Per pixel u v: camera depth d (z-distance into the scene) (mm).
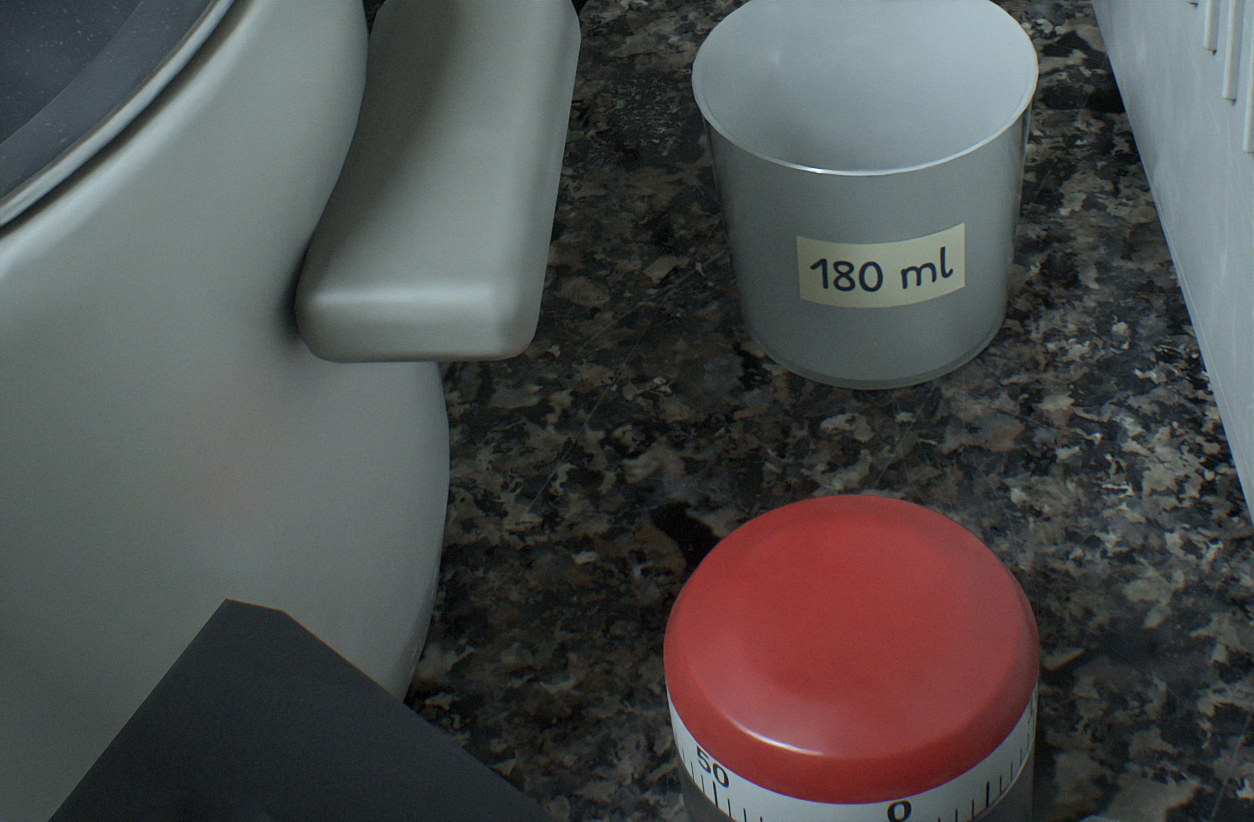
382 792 108
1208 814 369
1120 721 388
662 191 532
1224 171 404
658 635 416
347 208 322
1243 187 388
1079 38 569
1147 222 504
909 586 343
